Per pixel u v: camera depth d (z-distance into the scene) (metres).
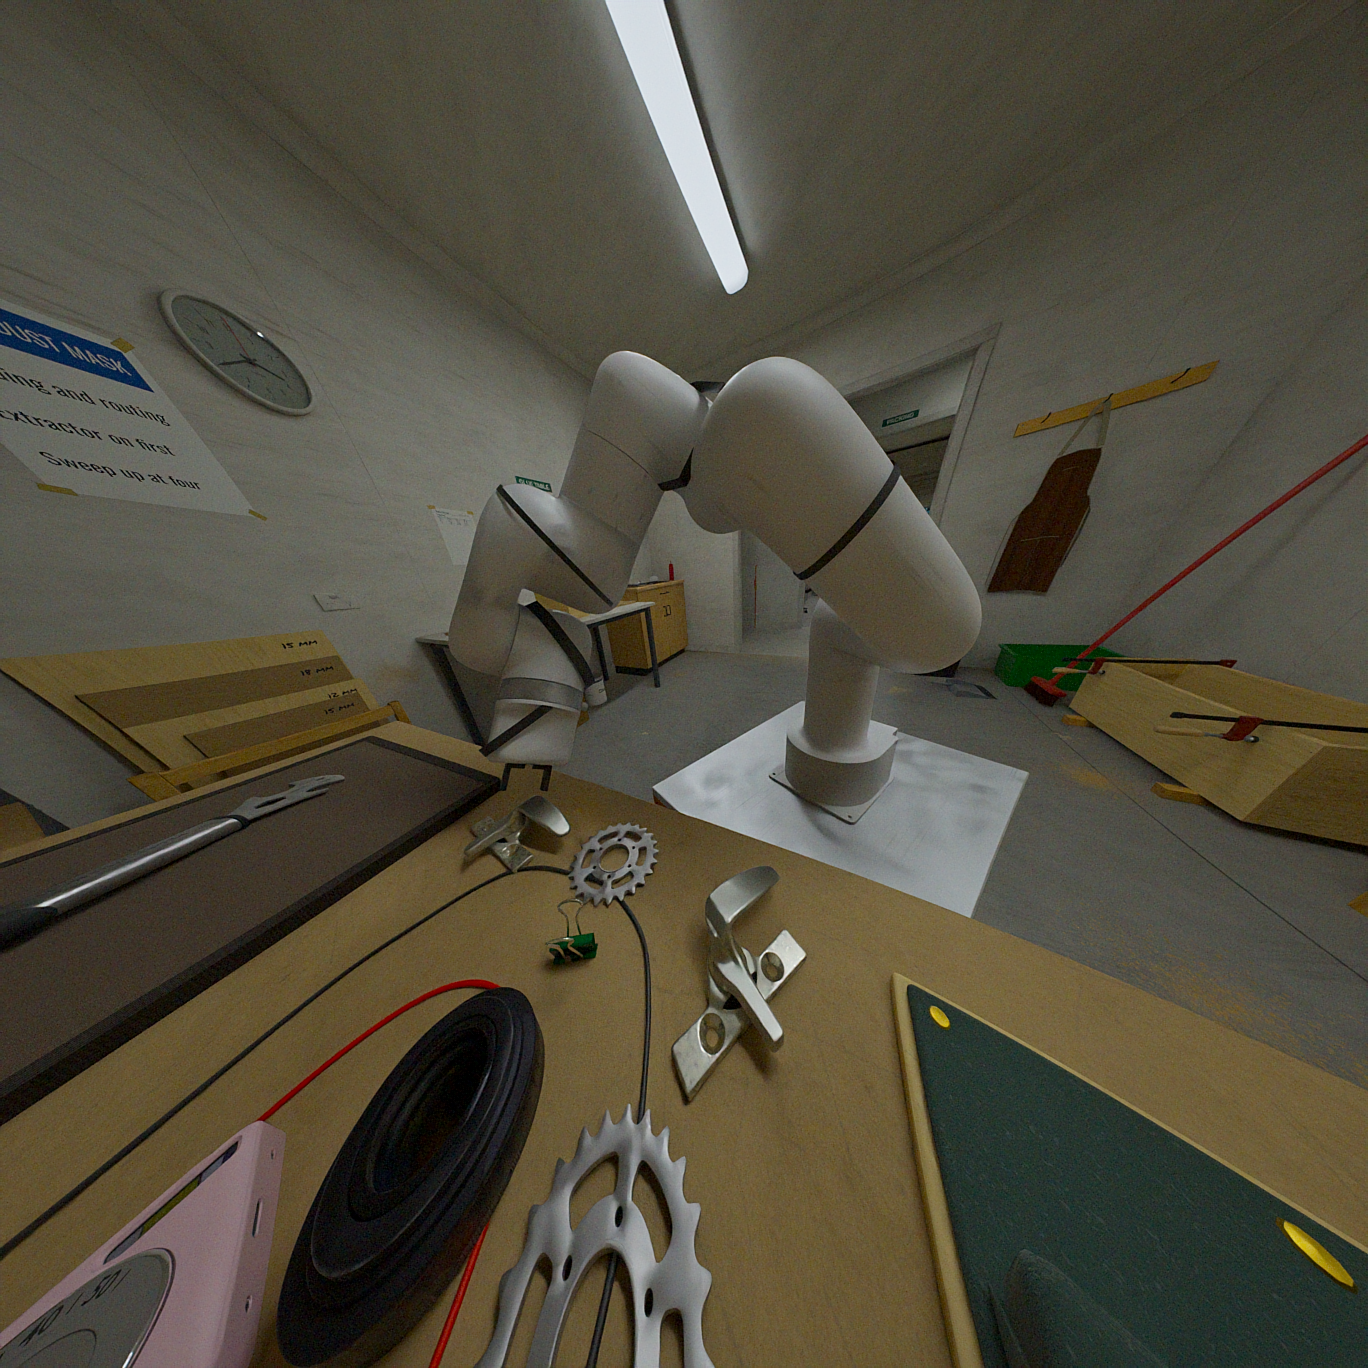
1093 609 2.312
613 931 0.206
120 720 1.188
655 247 1.771
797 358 2.466
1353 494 1.513
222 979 0.217
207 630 1.303
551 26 1.212
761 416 0.168
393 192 1.578
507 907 0.227
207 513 1.289
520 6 1.186
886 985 0.174
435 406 1.795
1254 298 1.809
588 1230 0.124
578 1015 0.172
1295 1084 0.157
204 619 1.297
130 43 1.260
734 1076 0.150
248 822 0.320
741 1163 0.133
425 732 0.497
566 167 1.480
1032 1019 0.164
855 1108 0.142
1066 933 0.940
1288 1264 0.119
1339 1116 0.152
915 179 1.698
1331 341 1.736
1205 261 1.818
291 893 0.248
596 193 1.557
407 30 1.233
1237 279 1.808
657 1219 0.127
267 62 1.326
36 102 1.158
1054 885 1.052
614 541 0.265
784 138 1.471
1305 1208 0.136
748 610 4.797
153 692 1.221
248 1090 0.172
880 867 0.328
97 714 1.175
